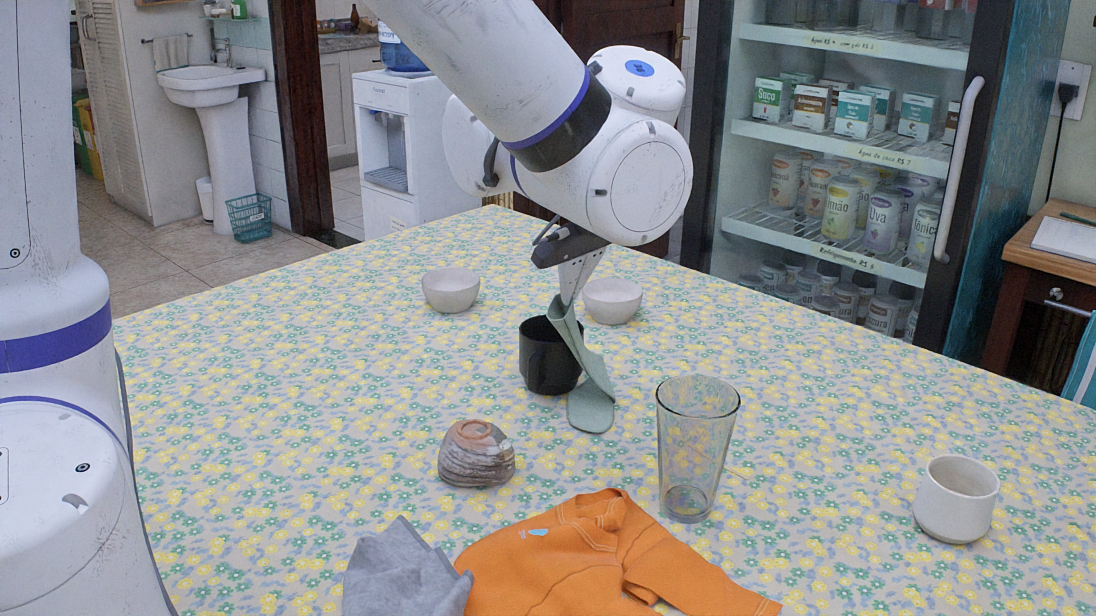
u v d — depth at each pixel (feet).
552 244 2.930
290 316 4.350
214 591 2.493
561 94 1.838
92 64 13.529
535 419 3.462
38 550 1.311
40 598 1.335
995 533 2.766
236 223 13.257
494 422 3.437
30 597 1.320
